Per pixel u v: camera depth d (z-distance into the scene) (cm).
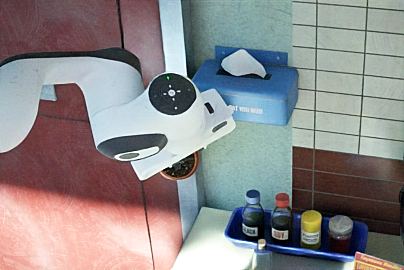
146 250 189.1
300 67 149.5
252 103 144.2
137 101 106.6
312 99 152.7
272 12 144.8
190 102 105.7
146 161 123.5
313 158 160.8
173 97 105.4
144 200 180.2
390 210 161.6
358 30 140.7
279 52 148.7
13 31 163.9
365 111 150.0
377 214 163.4
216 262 156.6
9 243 207.3
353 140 154.8
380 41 140.4
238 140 164.9
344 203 164.8
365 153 155.6
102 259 197.1
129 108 107.2
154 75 158.4
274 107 143.0
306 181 164.9
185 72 153.5
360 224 158.1
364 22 139.3
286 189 168.1
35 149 182.4
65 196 188.1
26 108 94.2
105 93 109.4
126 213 184.0
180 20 147.0
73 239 196.6
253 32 148.7
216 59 155.1
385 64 142.7
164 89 105.6
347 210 165.6
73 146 177.3
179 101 105.2
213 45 153.5
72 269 204.0
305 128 157.2
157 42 153.5
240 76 147.1
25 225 200.3
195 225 167.6
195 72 158.7
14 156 186.4
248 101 144.3
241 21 148.2
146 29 152.6
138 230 186.0
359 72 145.6
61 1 155.1
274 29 146.7
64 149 178.9
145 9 150.0
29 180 189.5
